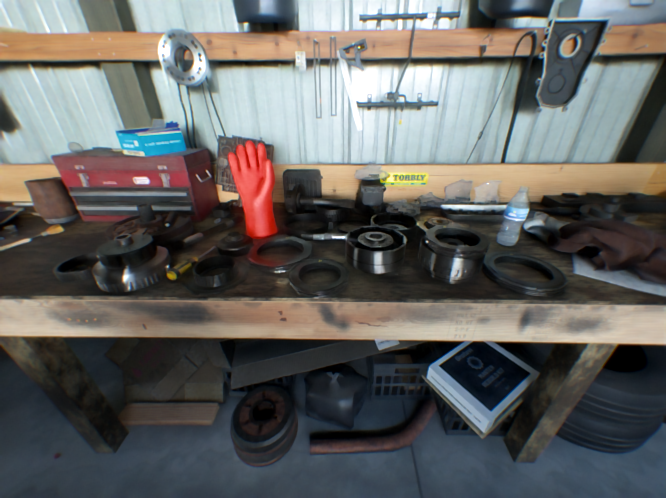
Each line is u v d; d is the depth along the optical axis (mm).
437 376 1114
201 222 1152
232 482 1097
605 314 698
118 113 1334
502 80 1216
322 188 1334
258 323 741
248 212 976
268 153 1243
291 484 1090
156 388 1370
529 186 1307
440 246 711
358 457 1171
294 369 1137
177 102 1288
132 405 1345
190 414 1303
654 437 1241
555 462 1154
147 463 1159
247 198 959
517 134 1322
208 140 1370
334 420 1206
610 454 1181
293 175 1216
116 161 1043
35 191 1073
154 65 1219
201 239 991
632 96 1237
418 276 777
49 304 724
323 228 1029
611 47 1044
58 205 1119
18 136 1380
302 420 1310
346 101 1286
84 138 1395
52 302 720
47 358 917
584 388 904
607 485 1086
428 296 695
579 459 1164
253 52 1074
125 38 1063
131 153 1042
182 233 961
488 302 686
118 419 1206
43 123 1350
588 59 1045
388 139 1362
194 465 1150
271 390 1290
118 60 1104
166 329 760
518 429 1122
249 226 1000
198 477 1113
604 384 1047
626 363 1343
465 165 1266
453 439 1233
